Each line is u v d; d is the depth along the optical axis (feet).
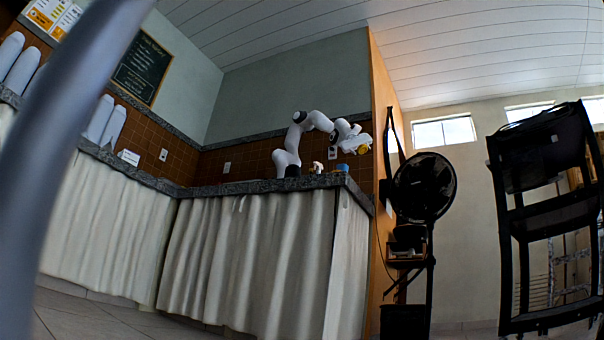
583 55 6.402
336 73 8.747
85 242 4.915
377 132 7.174
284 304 4.589
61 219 4.560
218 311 5.141
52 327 2.206
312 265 4.559
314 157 7.790
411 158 4.824
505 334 2.531
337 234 4.605
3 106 3.666
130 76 8.197
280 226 5.265
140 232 6.077
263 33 9.950
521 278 4.032
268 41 10.278
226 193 6.094
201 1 8.836
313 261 4.589
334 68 8.888
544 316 2.370
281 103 9.432
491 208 8.999
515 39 7.529
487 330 6.481
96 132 6.622
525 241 4.270
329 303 4.141
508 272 2.897
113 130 7.076
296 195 5.299
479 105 10.819
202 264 5.730
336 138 6.173
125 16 0.451
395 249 7.213
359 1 8.120
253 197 5.792
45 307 2.837
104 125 6.856
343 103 8.092
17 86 4.651
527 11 6.317
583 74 7.171
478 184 9.653
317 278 4.474
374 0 7.968
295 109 8.977
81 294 4.802
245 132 9.728
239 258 5.381
